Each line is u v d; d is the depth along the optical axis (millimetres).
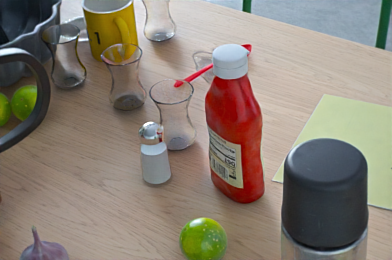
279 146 1116
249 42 1341
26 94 1171
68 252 982
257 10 2935
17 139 1056
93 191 1069
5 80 1249
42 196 1068
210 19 1413
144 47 1353
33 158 1135
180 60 1312
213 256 921
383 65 1257
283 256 729
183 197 1046
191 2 1468
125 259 965
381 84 1216
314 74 1251
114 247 983
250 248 964
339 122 1146
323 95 1203
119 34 1289
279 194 1037
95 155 1130
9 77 1246
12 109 1184
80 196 1063
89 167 1109
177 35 1377
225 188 1028
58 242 997
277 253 955
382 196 1018
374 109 1165
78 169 1108
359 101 1183
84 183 1083
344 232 678
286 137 1130
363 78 1233
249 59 1299
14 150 1153
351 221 674
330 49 1306
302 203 667
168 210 1028
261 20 1397
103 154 1130
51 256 925
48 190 1077
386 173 1052
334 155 678
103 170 1102
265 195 1037
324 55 1293
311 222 673
